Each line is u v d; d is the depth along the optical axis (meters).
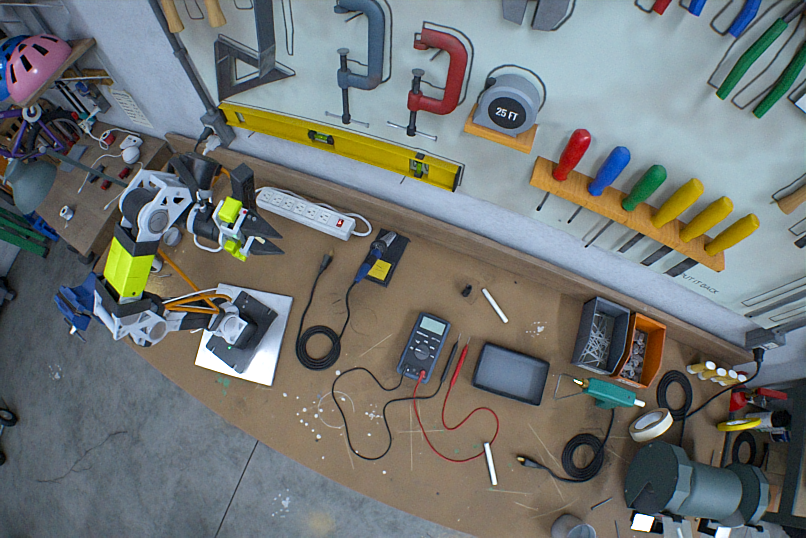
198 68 0.596
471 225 0.794
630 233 0.542
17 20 0.567
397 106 0.525
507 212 0.689
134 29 0.542
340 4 0.361
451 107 0.446
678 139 0.342
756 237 0.380
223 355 0.736
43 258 1.843
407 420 0.704
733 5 0.175
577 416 0.699
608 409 0.701
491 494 0.634
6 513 1.011
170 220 0.397
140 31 0.545
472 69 0.407
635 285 0.700
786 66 0.182
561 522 0.576
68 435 1.347
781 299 0.413
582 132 0.385
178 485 1.321
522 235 0.739
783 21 0.142
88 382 1.499
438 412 0.711
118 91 0.840
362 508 1.337
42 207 0.957
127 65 0.686
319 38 0.444
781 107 0.218
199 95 0.681
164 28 0.495
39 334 1.594
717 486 0.430
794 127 0.222
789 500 0.465
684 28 0.227
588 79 0.343
